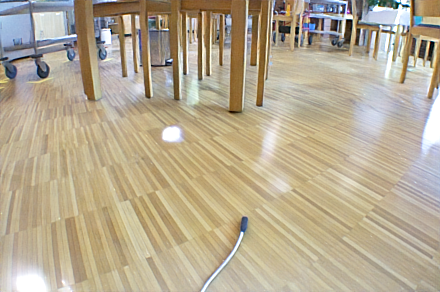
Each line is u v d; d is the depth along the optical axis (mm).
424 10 1267
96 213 454
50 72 1869
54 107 1037
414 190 502
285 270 346
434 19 2362
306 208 478
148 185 548
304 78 1595
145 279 330
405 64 1594
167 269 349
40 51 3329
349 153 681
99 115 943
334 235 405
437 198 464
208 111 989
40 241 370
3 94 1285
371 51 4262
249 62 2119
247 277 338
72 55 2426
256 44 1880
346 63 2394
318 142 748
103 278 323
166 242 400
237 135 792
